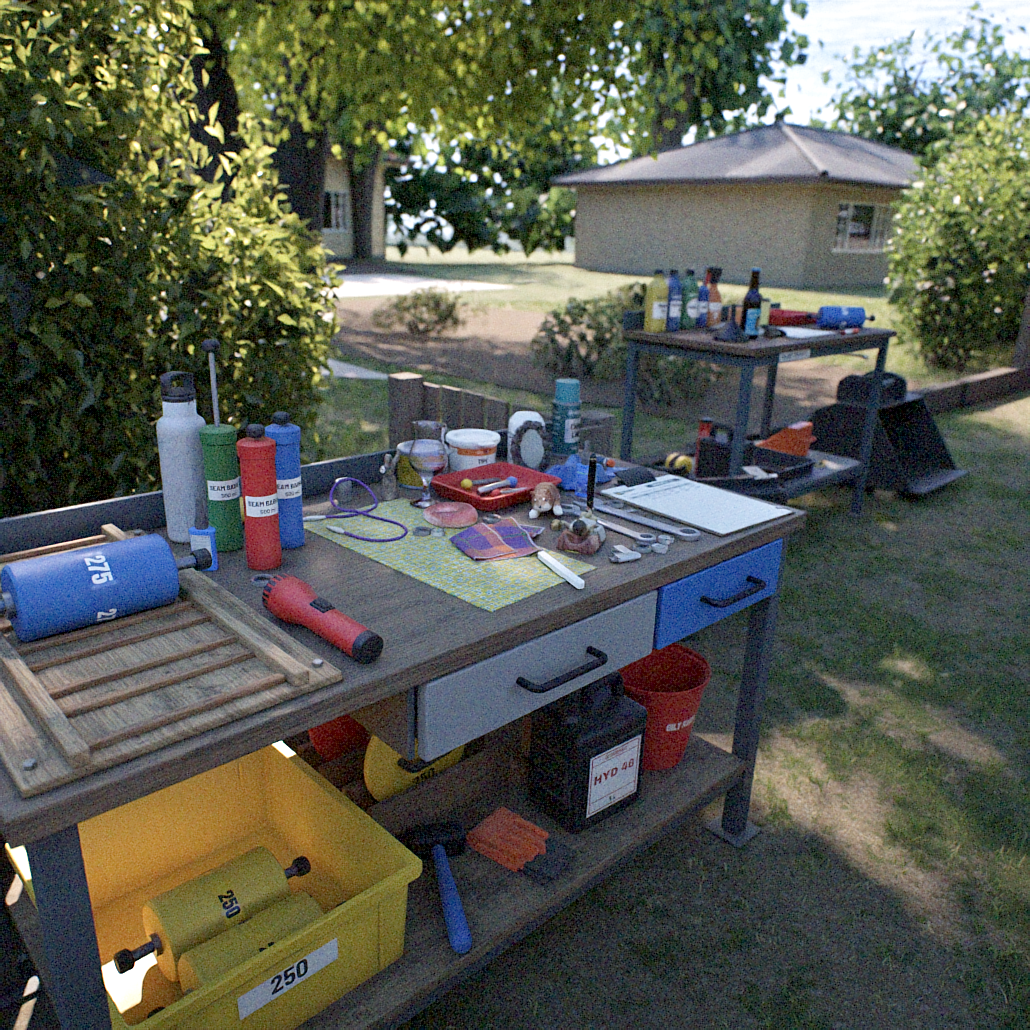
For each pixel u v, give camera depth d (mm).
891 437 4756
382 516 1501
